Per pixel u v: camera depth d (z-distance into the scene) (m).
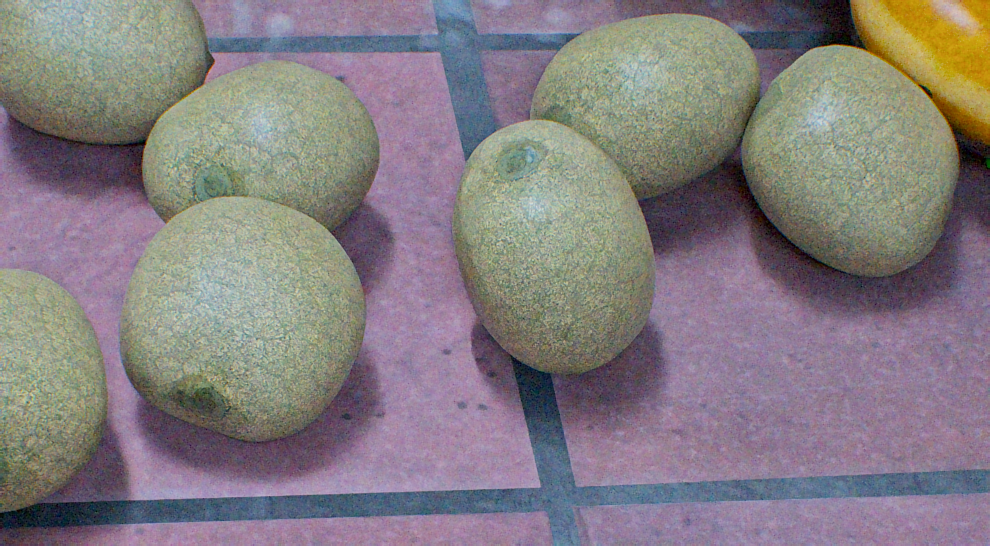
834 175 0.573
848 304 0.597
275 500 0.539
